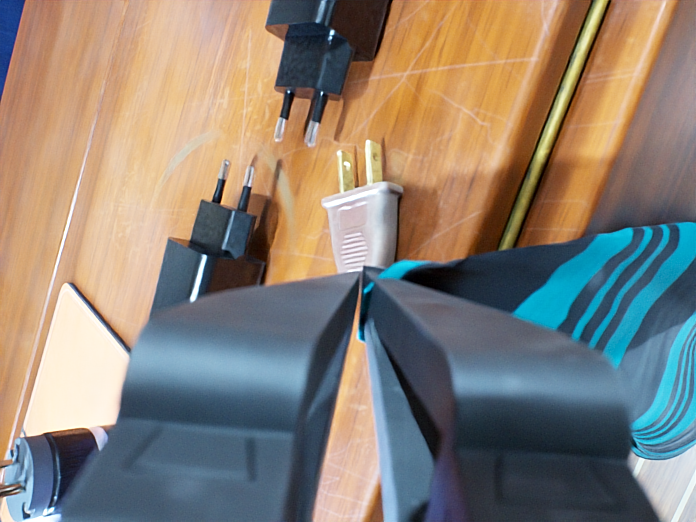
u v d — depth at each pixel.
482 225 0.153
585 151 0.154
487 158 0.151
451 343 0.060
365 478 0.166
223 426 0.053
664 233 0.175
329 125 0.196
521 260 0.140
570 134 0.158
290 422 0.052
